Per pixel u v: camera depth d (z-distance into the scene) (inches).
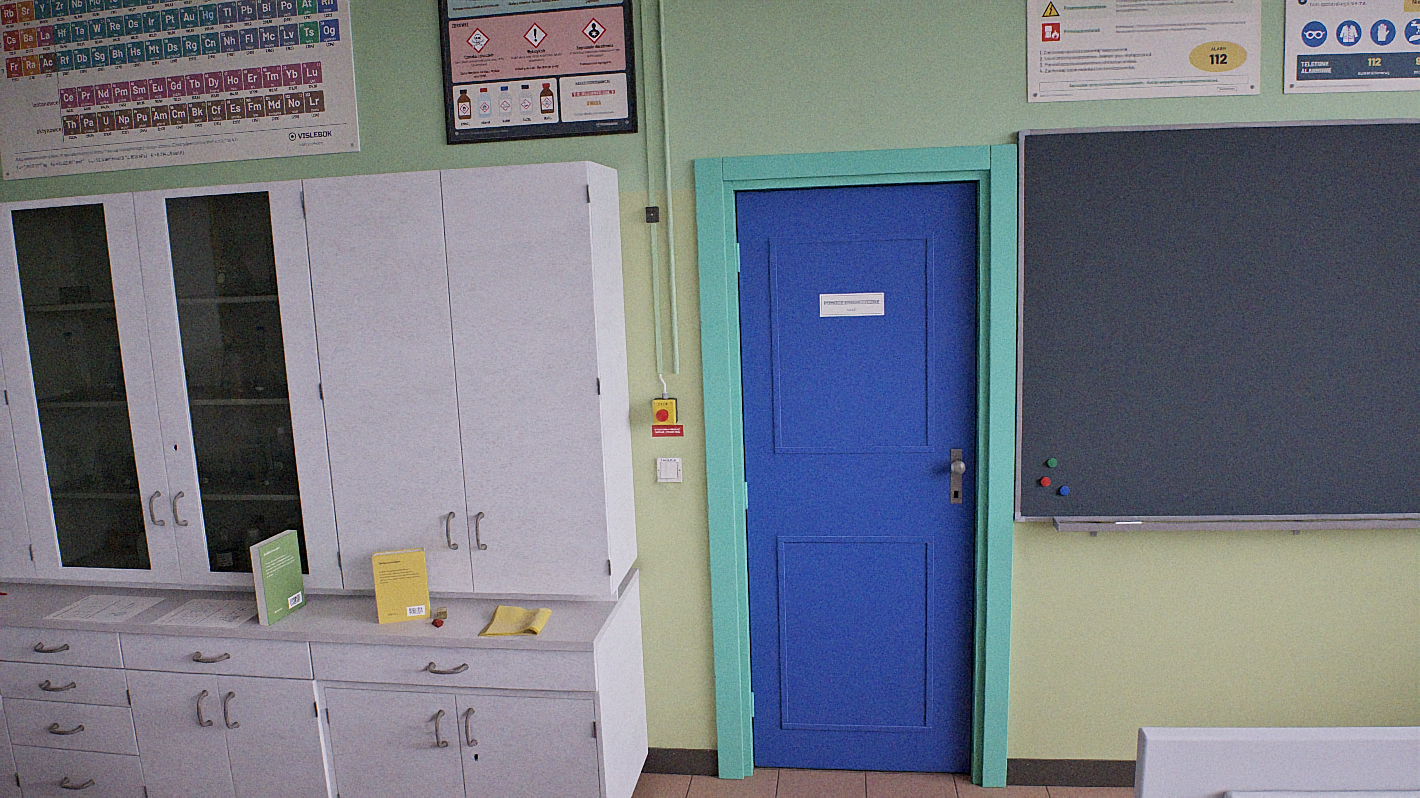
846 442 119.01
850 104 110.41
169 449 114.64
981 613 118.12
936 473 118.05
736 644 122.48
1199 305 107.69
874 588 121.59
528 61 114.60
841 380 117.83
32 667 112.87
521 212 103.52
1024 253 109.56
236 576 116.20
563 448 107.28
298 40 118.05
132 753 112.71
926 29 107.84
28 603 116.30
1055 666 117.91
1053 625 117.10
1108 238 107.95
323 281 108.12
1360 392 106.61
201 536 115.99
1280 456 109.08
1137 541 113.94
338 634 104.91
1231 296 107.01
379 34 116.88
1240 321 107.31
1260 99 103.90
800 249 115.92
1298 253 105.18
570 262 103.66
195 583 117.25
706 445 118.70
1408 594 110.27
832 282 116.03
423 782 108.08
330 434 111.13
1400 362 105.42
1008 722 119.97
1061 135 106.85
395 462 110.52
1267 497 110.05
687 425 119.51
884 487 119.26
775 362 118.43
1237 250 106.11
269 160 121.64
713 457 118.82
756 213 115.96
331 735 108.83
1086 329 109.95
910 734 124.16
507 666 103.19
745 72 111.49
